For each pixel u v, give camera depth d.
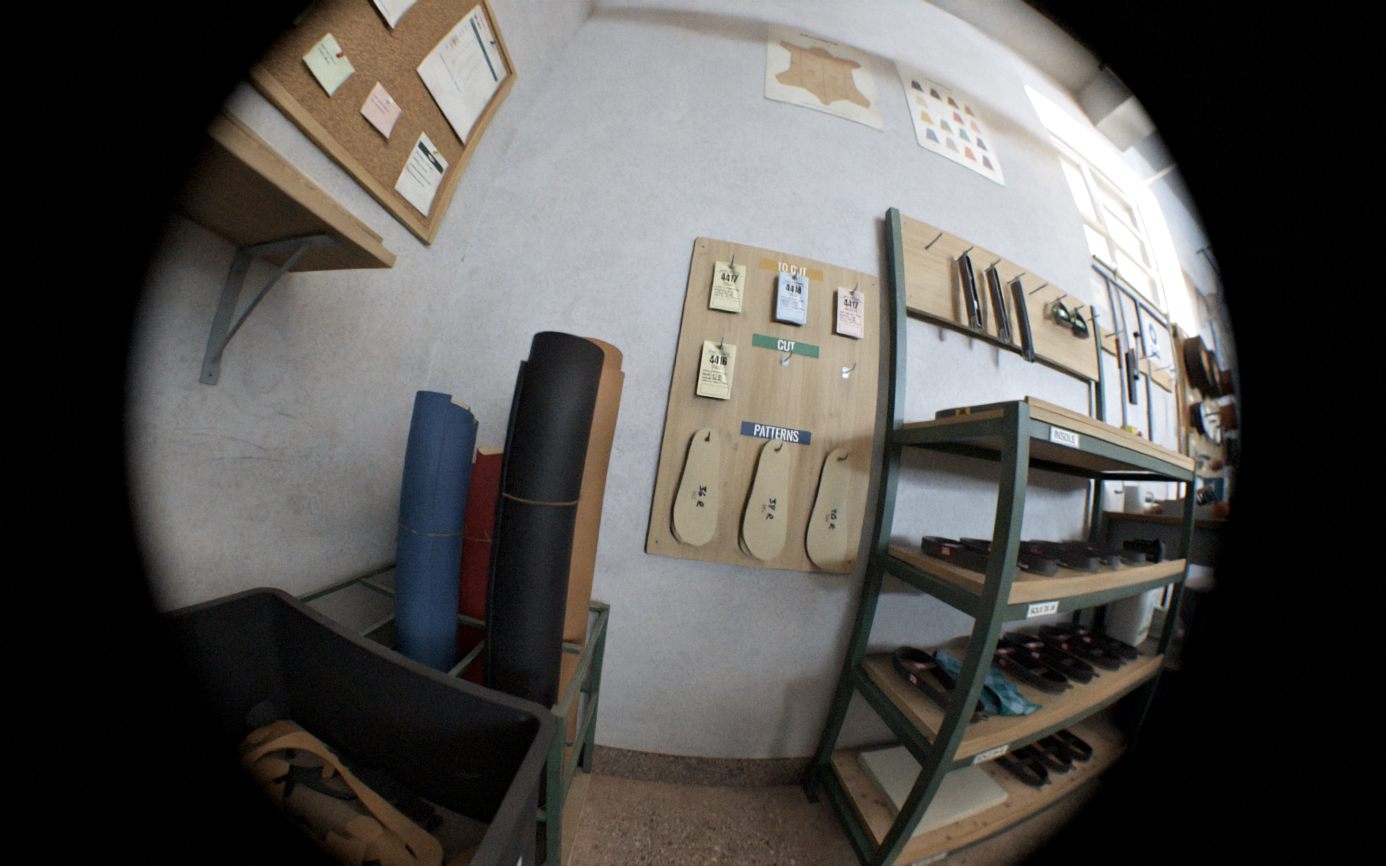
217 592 0.224
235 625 0.213
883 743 0.660
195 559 0.199
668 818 0.520
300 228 0.218
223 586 0.236
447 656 0.392
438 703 0.272
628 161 0.783
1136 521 0.590
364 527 0.543
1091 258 0.842
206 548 0.218
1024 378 0.768
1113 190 1.162
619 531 0.699
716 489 0.689
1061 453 0.572
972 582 0.420
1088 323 0.759
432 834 0.192
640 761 0.632
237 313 0.251
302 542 0.391
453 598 0.412
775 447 0.693
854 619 0.694
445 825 0.214
